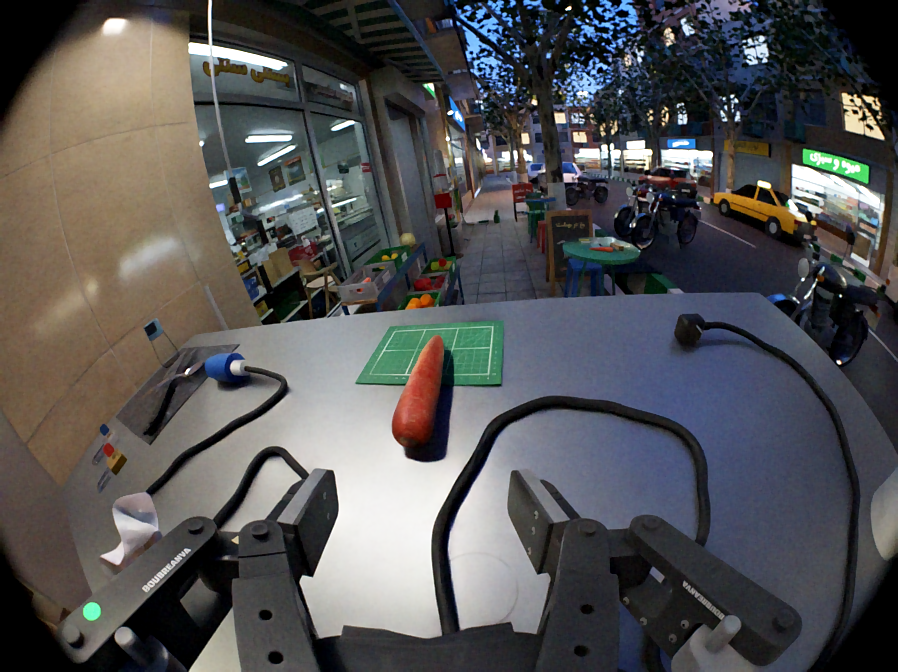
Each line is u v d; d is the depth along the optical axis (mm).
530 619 110
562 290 2796
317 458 246
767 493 106
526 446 227
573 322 373
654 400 231
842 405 99
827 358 158
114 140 265
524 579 135
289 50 941
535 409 260
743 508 111
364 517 190
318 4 762
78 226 237
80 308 281
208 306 759
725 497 127
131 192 393
